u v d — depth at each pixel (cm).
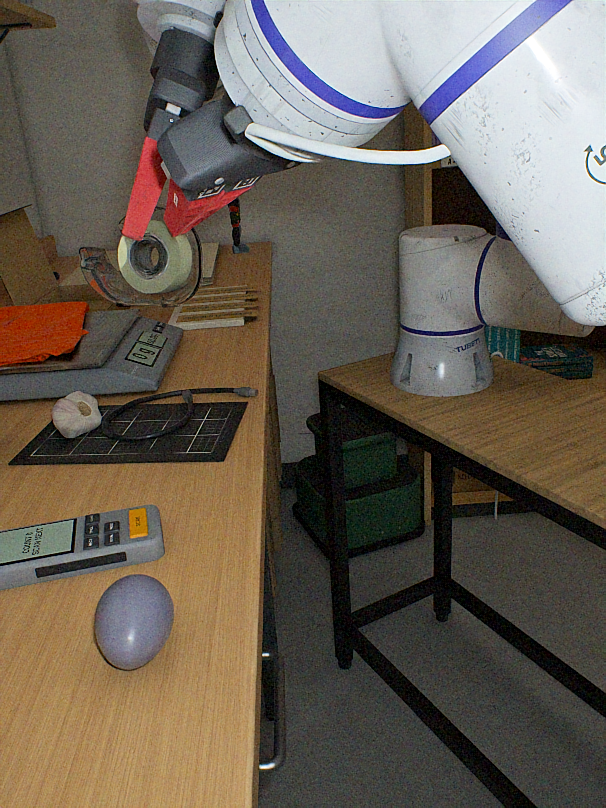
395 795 143.1
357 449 214.0
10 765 46.4
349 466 215.1
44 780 45.2
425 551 219.7
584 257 29.1
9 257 144.5
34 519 75.4
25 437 95.7
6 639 58.0
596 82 26.0
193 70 52.9
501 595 197.9
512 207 30.1
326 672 175.5
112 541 66.1
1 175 194.9
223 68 35.1
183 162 39.5
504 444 111.8
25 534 68.6
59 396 106.9
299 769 150.3
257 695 52.3
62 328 117.5
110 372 105.5
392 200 225.1
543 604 193.3
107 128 214.6
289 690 170.9
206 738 47.4
